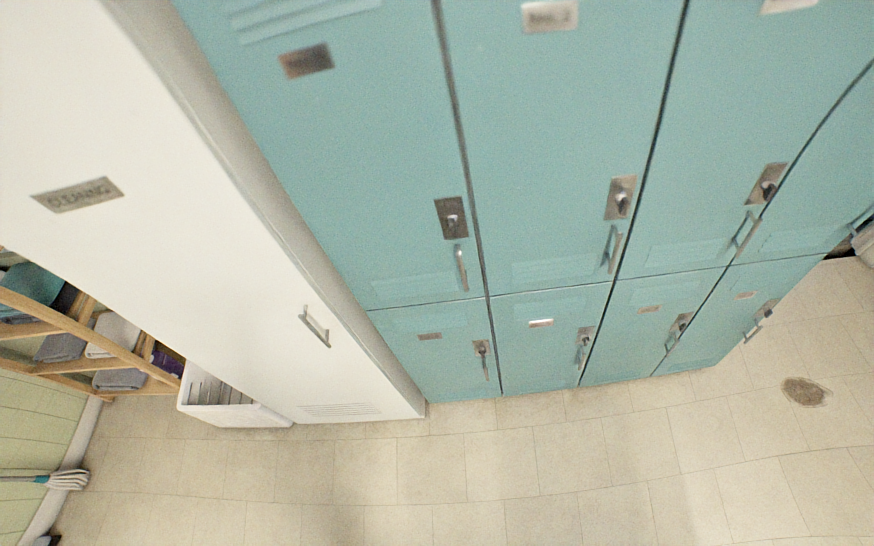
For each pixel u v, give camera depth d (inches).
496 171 27.14
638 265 37.18
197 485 72.36
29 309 47.38
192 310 36.90
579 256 35.58
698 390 67.34
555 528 60.25
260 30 17.84
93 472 76.81
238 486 71.37
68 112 18.30
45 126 18.88
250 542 65.37
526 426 70.04
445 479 67.43
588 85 21.58
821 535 52.08
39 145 19.83
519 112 23.20
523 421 70.59
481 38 19.22
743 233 33.35
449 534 62.41
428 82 21.34
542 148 25.54
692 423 64.62
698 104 22.30
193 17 16.82
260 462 73.47
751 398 64.44
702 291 41.99
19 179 21.76
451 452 69.76
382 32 18.69
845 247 76.74
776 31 18.24
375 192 28.29
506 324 45.97
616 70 20.68
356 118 23.06
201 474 73.51
